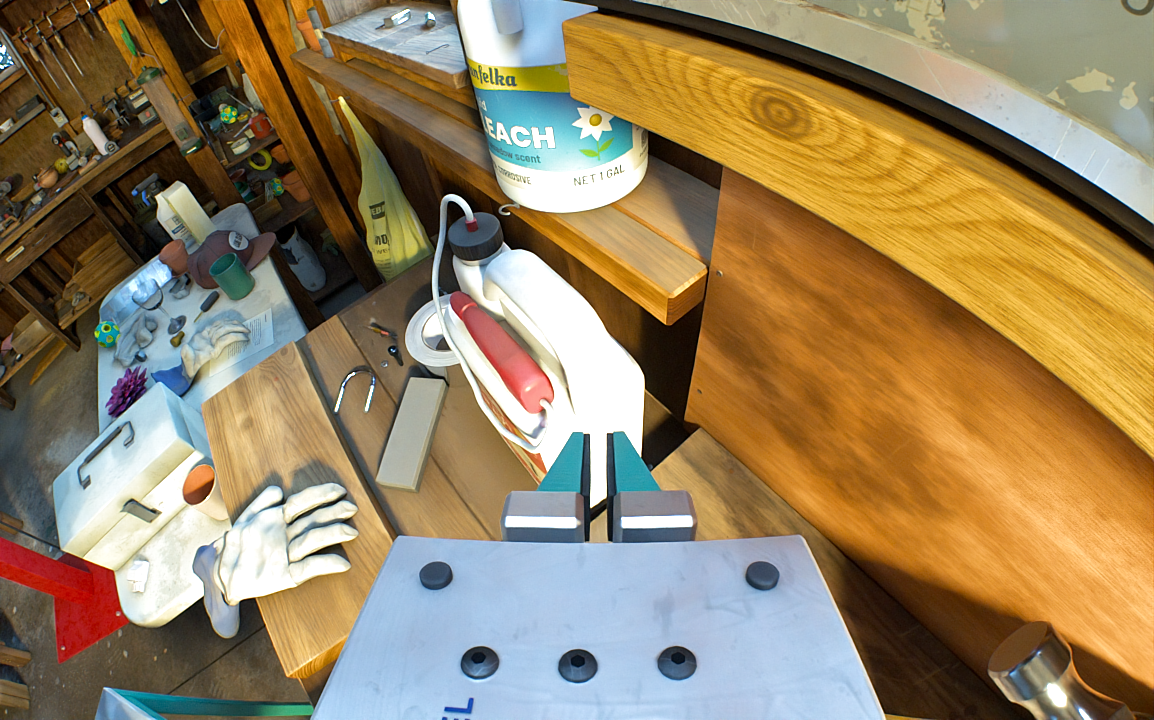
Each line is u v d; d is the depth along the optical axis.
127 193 2.480
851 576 0.414
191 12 2.106
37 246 1.775
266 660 1.227
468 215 0.377
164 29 2.059
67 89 1.847
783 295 0.316
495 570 0.085
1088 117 0.055
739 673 0.062
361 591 0.465
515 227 0.887
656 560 0.086
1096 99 0.052
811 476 0.410
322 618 0.449
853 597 0.402
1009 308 0.080
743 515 0.468
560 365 0.364
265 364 0.671
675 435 0.574
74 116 1.966
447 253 0.817
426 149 0.593
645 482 0.117
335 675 0.063
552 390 0.366
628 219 0.416
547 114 0.343
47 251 2.252
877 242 0.101
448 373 0.625
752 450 0.473
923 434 0.272
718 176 0.424
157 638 1.265
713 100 0.115
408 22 0.655
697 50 0.113
